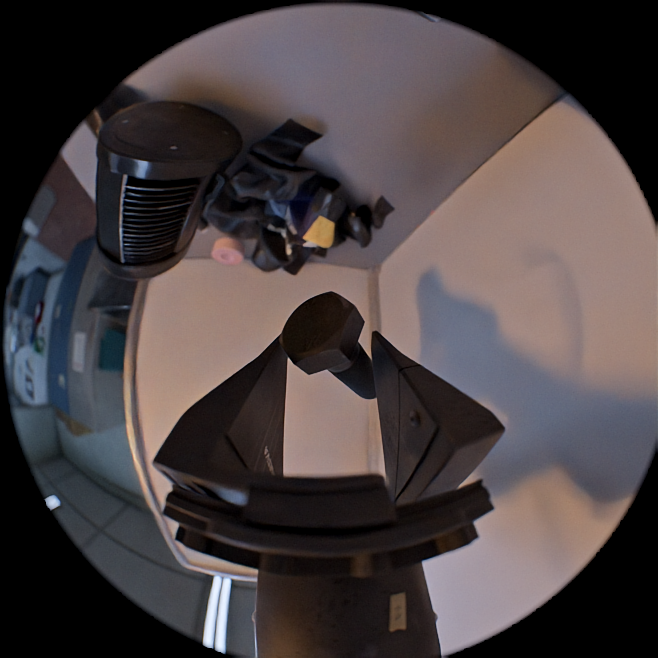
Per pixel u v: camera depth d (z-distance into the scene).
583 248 0.052
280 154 0.134
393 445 0.073
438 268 0.245
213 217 0.215
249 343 0.359
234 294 0.364
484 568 0.059
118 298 0.600
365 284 0.450
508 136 0.070
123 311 0.876
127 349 0.252
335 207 0.202
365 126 0.117
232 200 0.194
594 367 0.051
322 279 0.422
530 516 0.059
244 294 0.370
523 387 0.120
